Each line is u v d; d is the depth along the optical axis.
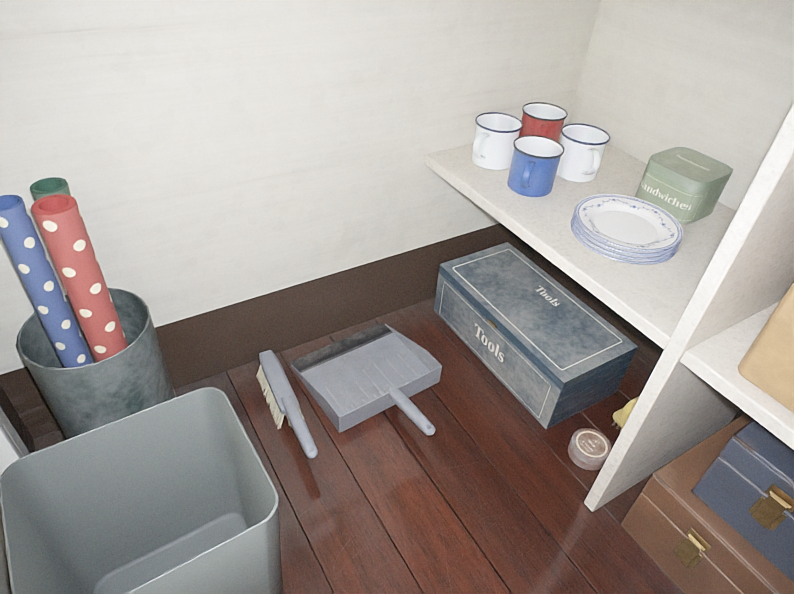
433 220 1.219
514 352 1.106
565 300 1.181
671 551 0.860
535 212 0.944
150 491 0.789
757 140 0.929
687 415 0.911
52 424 1.010
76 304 0.743
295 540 0.894
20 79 0.686
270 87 0.856
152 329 0.846
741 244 0.599
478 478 1.000
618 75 1.117
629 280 0.812
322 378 1.152
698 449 0.882
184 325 1.034
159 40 0.740
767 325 0.629
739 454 0.733
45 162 0.754
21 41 0.665
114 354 0.812
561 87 1.185
